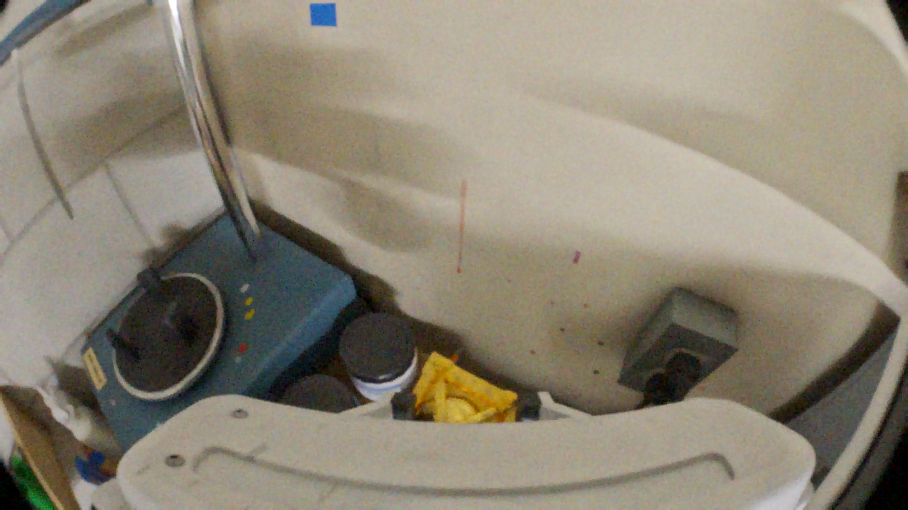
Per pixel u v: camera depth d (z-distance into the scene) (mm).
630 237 252
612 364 355
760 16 107
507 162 273
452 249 376
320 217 489
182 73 255
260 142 456
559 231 287
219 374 320
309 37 288
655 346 247
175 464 55
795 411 228
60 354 270
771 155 150
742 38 124
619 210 244
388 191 372
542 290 342
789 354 208
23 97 95
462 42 225
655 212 227
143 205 395
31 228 212
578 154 235
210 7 327
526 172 269
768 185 162
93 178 300
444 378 162
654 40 158
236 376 322
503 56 218
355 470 73
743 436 61
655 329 259
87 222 306
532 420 132
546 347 399
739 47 128
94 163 295
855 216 118
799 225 157
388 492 68
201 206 501
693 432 75
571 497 62
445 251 384
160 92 356
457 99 259
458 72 243
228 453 71
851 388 118
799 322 188
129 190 364
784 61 113
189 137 434
